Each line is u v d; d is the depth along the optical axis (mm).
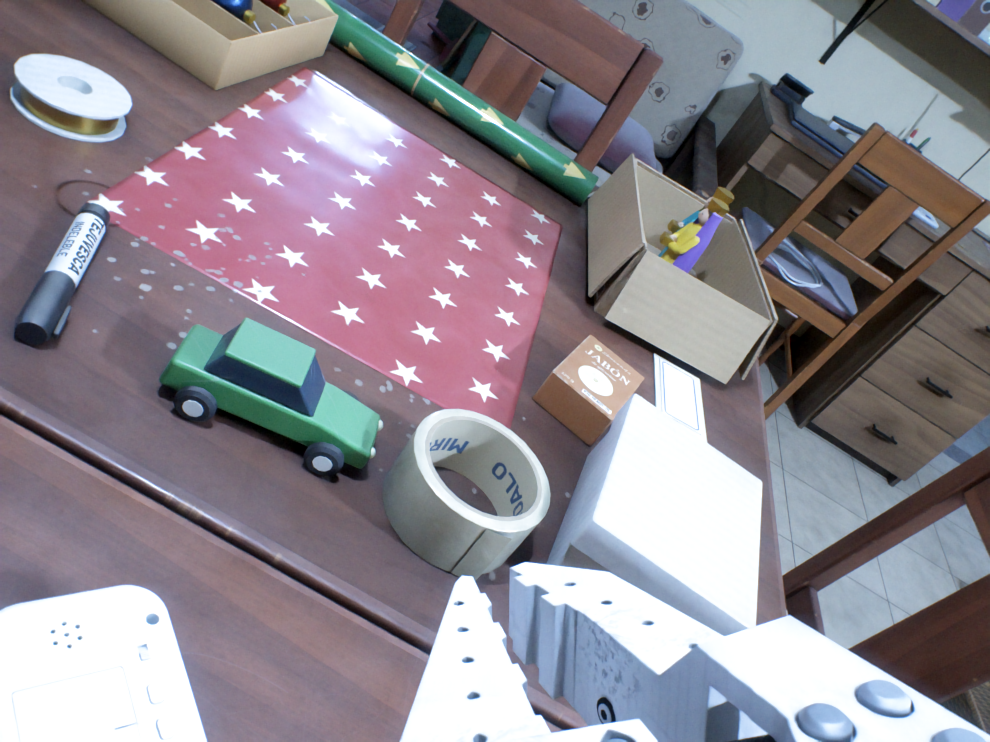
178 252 568
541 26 1188
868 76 2609
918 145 2684
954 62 2536
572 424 653
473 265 770
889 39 2542
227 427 480
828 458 2687
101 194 570
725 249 998
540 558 535
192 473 444
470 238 806
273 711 375
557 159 988
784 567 2094
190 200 617
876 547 911
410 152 876
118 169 600
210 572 408
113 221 556
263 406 469
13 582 357
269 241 632
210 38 732
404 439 550
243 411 472
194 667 371
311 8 917
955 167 2695
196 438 462
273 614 409
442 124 979
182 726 311
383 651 426
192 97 727
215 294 557
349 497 489
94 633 319
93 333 478
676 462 568
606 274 810
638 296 798
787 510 2309
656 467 551
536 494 504
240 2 812
